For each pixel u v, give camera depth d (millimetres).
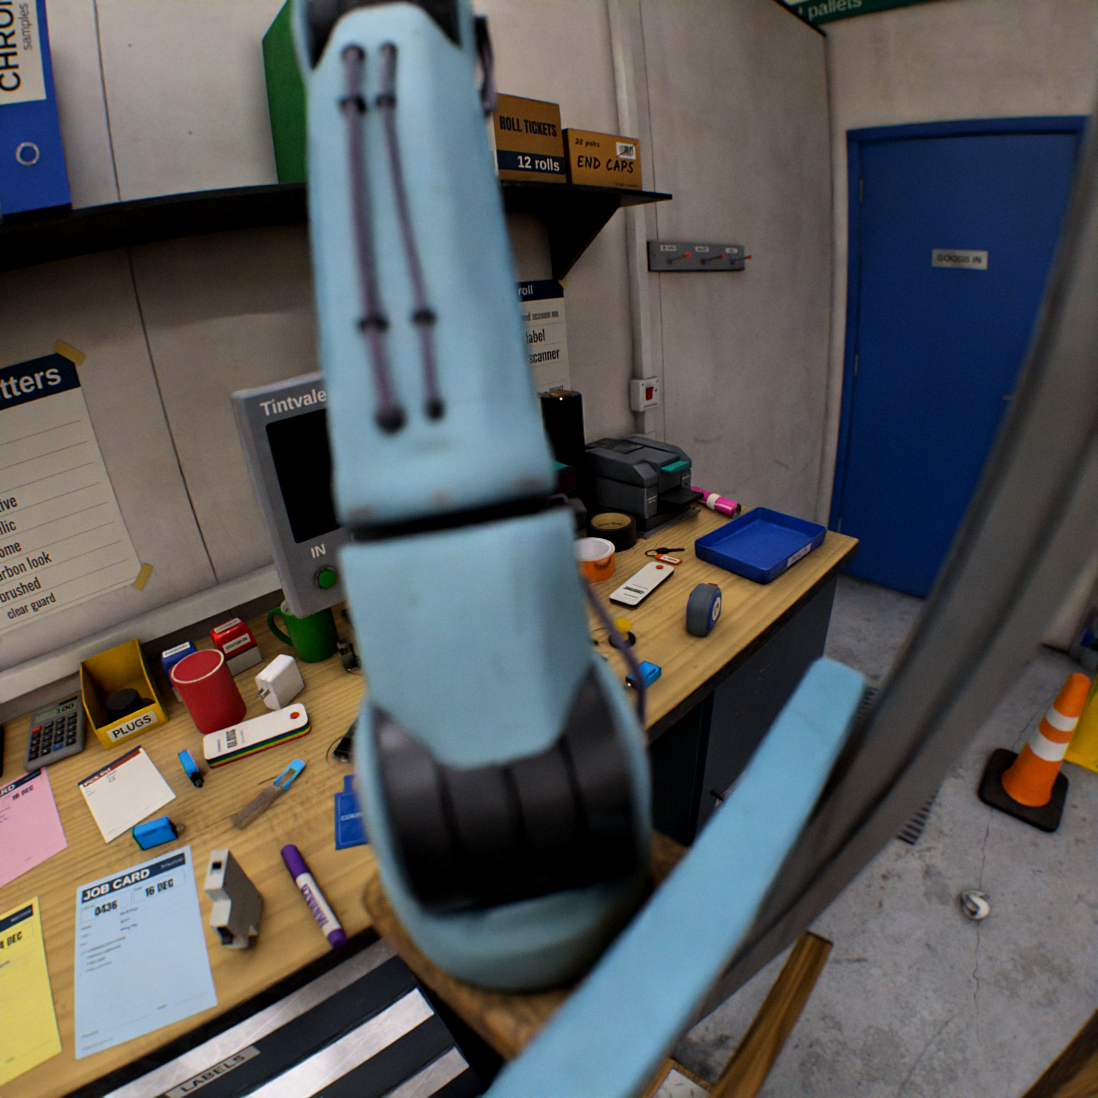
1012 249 1596
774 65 1577
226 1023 379
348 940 451
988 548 193
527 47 1016
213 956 422
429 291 214
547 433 1145
